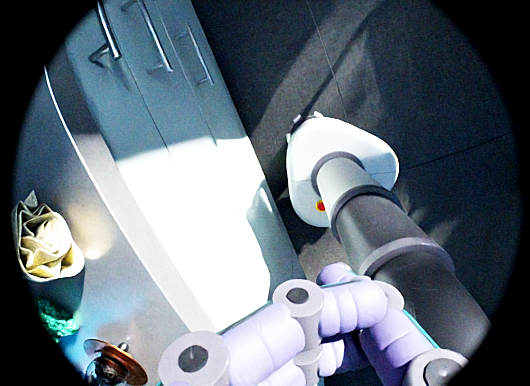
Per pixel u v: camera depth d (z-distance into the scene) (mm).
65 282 229
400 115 929
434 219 1075
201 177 442
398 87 891
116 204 193
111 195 190
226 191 537
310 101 953
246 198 662
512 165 927
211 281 360
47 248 178
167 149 366
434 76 855
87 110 187
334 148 758
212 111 625
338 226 452
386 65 867
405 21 795
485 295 1207
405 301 217
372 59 866
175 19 565
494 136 898
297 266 1036
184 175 386
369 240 318
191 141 450
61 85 163
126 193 208
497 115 863
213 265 381
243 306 431
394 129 953
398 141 968
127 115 292
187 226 348
